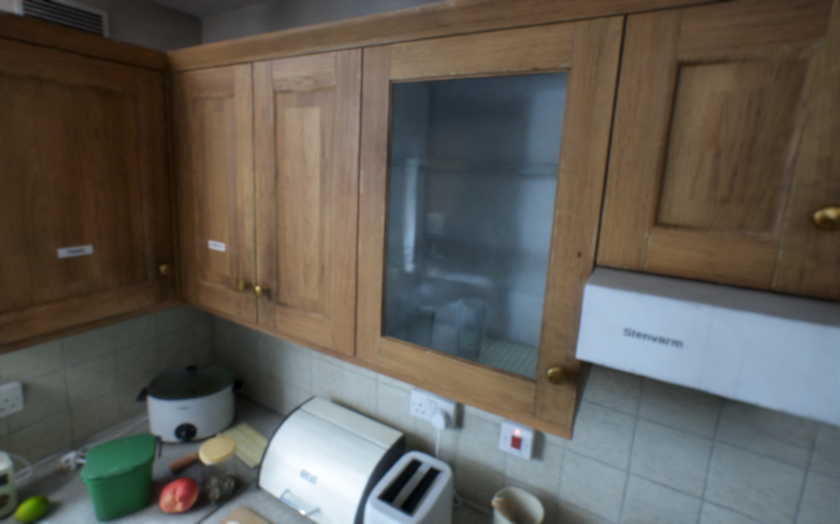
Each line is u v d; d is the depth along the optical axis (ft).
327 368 4.849
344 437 4.080
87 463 3.659
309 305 3.444
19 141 3.114
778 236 1.828
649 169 2.045
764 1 1.748
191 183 4.052
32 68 3.123
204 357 5.893
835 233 1.730
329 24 2.841
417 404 4.112
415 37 2.602
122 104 3.682
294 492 3.886
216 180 3.846
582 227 2.244
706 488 2.989
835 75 1.669
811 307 1.680
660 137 2.003
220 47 3.469
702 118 1.911
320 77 3.044
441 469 3.646
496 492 3.897
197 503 3.918
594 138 2.155
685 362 1.711
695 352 1.687
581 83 2.151
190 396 4.612
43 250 3.323
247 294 3.823
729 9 1.809
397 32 2.643
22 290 3.243
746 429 2.817
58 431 4.451
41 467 4.287
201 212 4.058
